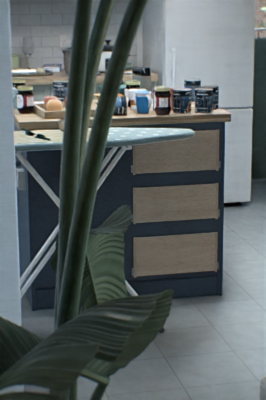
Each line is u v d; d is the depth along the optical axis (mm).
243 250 5390
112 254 2248
